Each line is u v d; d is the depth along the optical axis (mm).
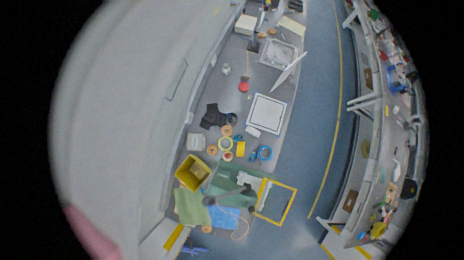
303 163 1773
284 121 939
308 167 1771
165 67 164
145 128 170
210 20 606
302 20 1004
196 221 886
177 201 888
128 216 151
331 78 1855
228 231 889
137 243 174
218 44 830
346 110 1816
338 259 1076
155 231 753
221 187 537
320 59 1872
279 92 950
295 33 986
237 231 890
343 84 1856
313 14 1952
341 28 1954
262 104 931
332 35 1924
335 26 1950
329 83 1849
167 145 725
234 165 888
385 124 961
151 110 172
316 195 1750
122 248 142
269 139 930
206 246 1679
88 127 154
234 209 897
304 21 1004
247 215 899
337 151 1790
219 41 831
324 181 1762
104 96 158
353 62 1897
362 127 1628
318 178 1764
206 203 319
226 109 937
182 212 888
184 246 1607
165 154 727
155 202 704
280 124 929
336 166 1777
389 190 865
